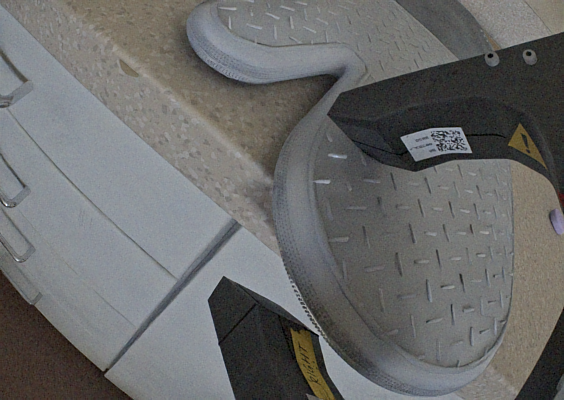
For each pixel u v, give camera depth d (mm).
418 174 140
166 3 160
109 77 143
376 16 198
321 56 161
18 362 709
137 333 460
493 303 130
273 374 85
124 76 139
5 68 232
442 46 230
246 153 139
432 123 102
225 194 153
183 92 138
